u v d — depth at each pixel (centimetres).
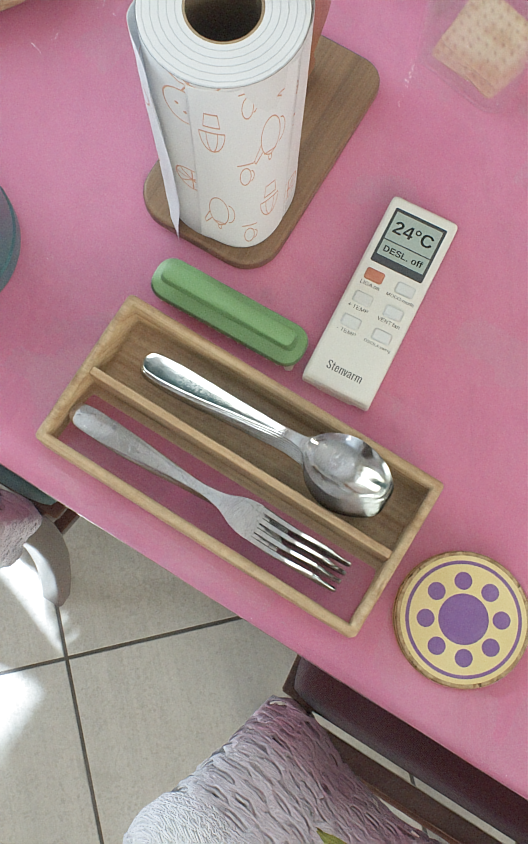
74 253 80.6
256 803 62.3
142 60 65.3
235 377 76.9
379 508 72.9
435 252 78.4
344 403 78.3
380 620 74.2
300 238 80.8
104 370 77.8
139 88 83.3
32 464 75.7
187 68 58.0
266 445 77.1
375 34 84.2
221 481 76.5
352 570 75.2
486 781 101.6
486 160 82.0
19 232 79.9
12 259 78.7
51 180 81.8
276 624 73.5
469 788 101.9
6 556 98.2
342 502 69.6
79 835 145.5
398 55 83.8
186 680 149.6
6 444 76.1
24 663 150.1
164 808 54.6
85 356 78.7
